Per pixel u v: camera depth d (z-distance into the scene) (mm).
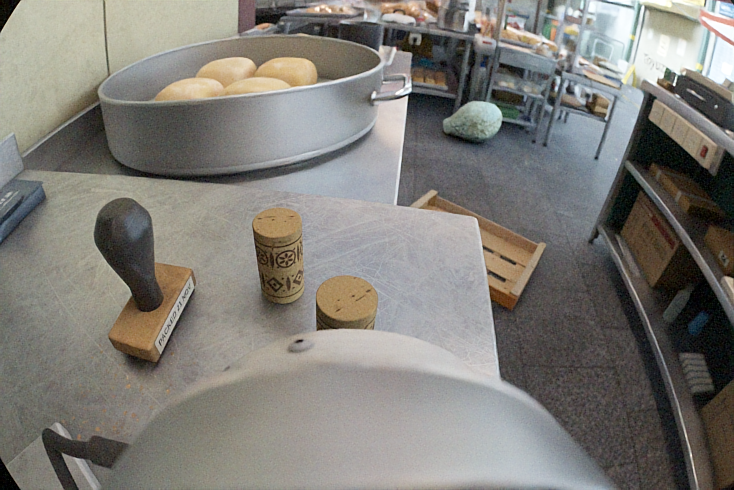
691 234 1013
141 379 149
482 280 227
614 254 1510
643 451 882
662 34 6313
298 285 196
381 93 451
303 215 261
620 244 1555
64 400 127
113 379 144
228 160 368
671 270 1258
